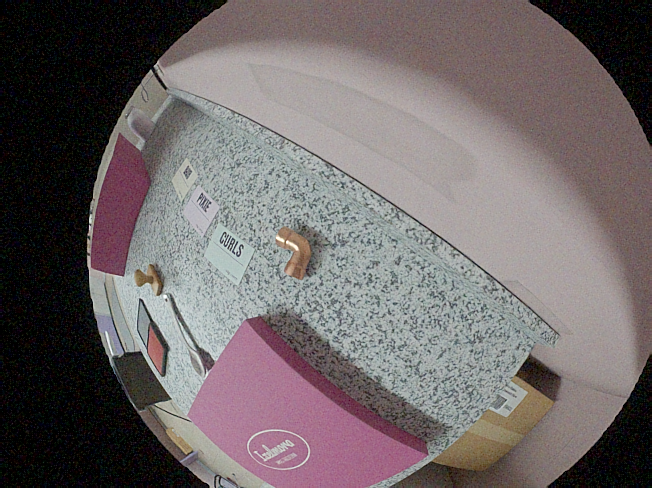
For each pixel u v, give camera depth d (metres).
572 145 0.054
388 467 0.214
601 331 0.127
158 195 0.312
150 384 0.449
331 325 0.285
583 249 0.093
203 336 0.279
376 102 0.114
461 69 0.062
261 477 0.197
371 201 0.253
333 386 0.268
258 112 0.231
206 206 0.304
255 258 0.295
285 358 0.244
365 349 0.281
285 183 0.308
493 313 0.286
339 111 0.144
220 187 0.309
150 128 0.324
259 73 0.134
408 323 0.285
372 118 0.132
